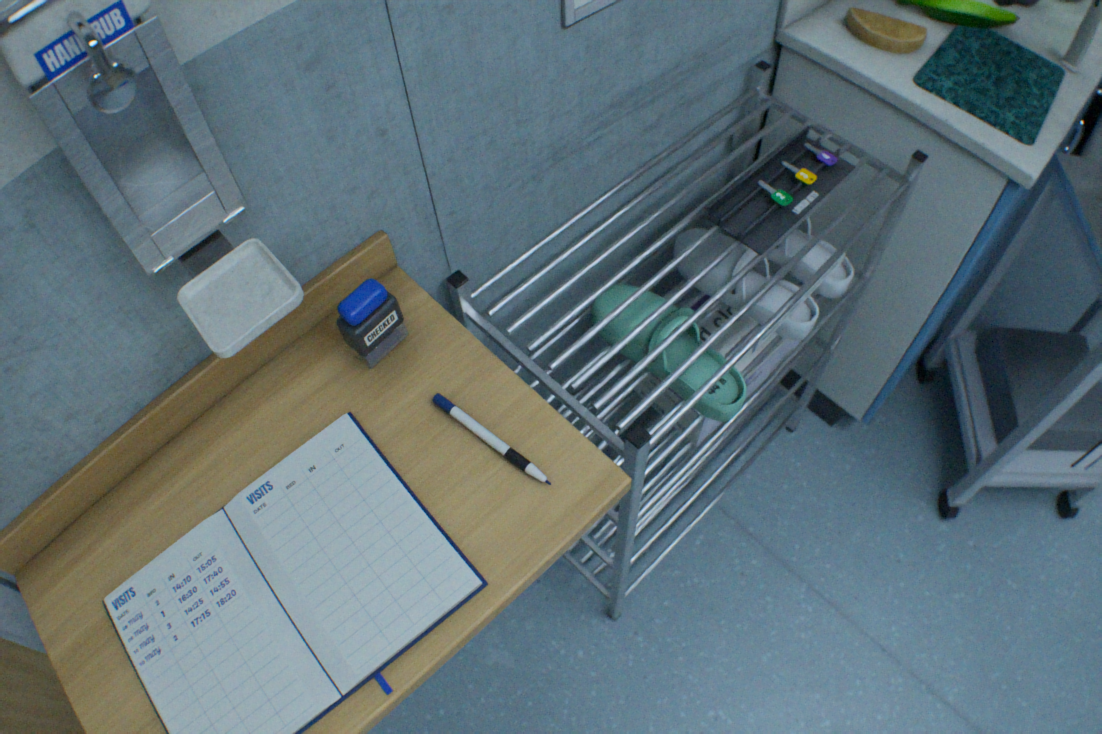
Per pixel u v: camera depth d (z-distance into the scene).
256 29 0.468
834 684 1.340
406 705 1.341
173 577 0.556
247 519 0.587
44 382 0.498
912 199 1.071
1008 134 0.905
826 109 1.090
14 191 0.393
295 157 0.573
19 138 0.375
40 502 0.548
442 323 0.704
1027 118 0.924
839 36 1.030
